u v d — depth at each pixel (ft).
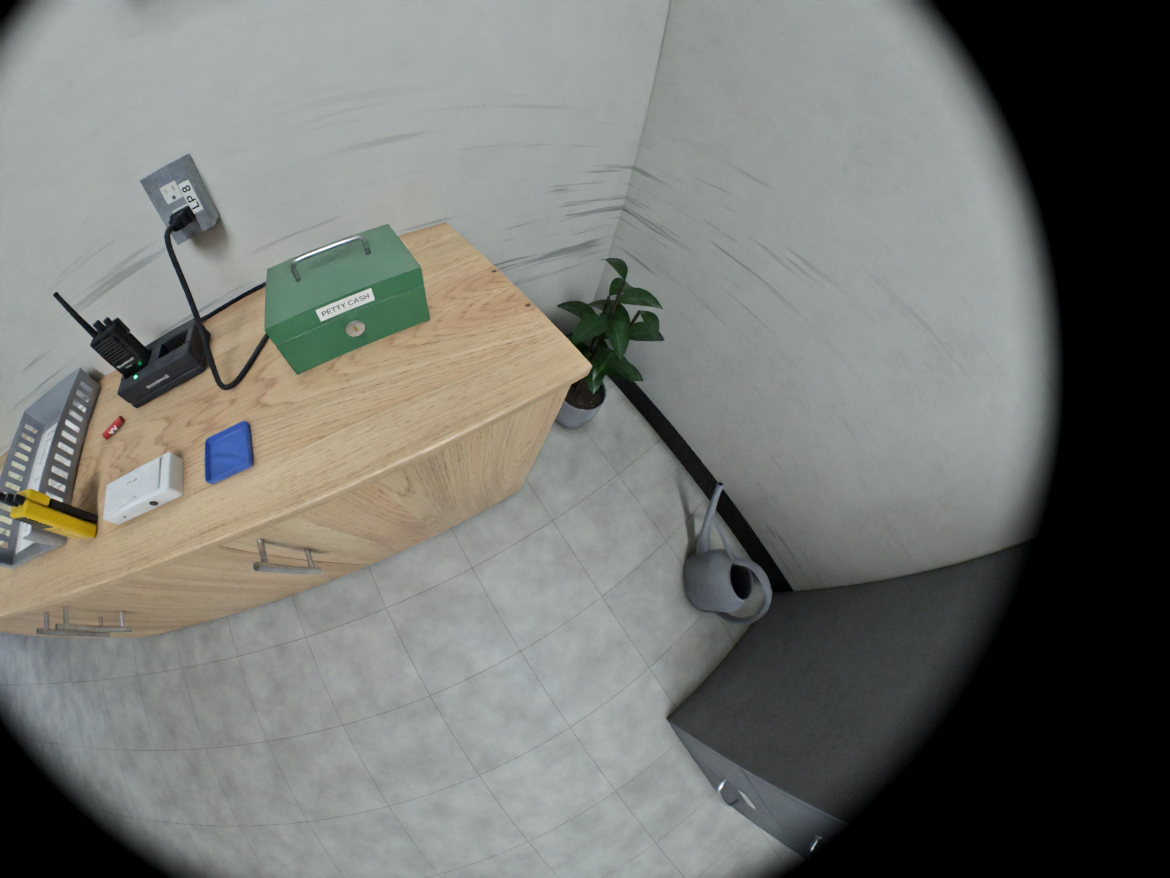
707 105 1.380
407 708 1.774
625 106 1.741
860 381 1.130
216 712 1.379
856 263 0.967
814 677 0.789
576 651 2.096
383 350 1.239
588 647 2.108
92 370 1.107
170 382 1.087
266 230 1.374
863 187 0.742
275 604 2.285
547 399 1.301
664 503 2.942
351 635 2.192
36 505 0.390
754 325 1.882
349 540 1.512
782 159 1.136
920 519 0.663
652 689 1.736
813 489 1.606
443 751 1.506
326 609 2.329
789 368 1.679
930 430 0.647
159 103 0.609
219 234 1.223
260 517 0.807
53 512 0.457
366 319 1.160
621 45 1.302
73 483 0.727
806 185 1.076
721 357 2.302
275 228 1.398
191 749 0.983
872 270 0.879
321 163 1.279
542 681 1.938
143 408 1.047
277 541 1.062
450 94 1.292
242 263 1.418
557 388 1.151
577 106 1.629
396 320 1.247
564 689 1.868
